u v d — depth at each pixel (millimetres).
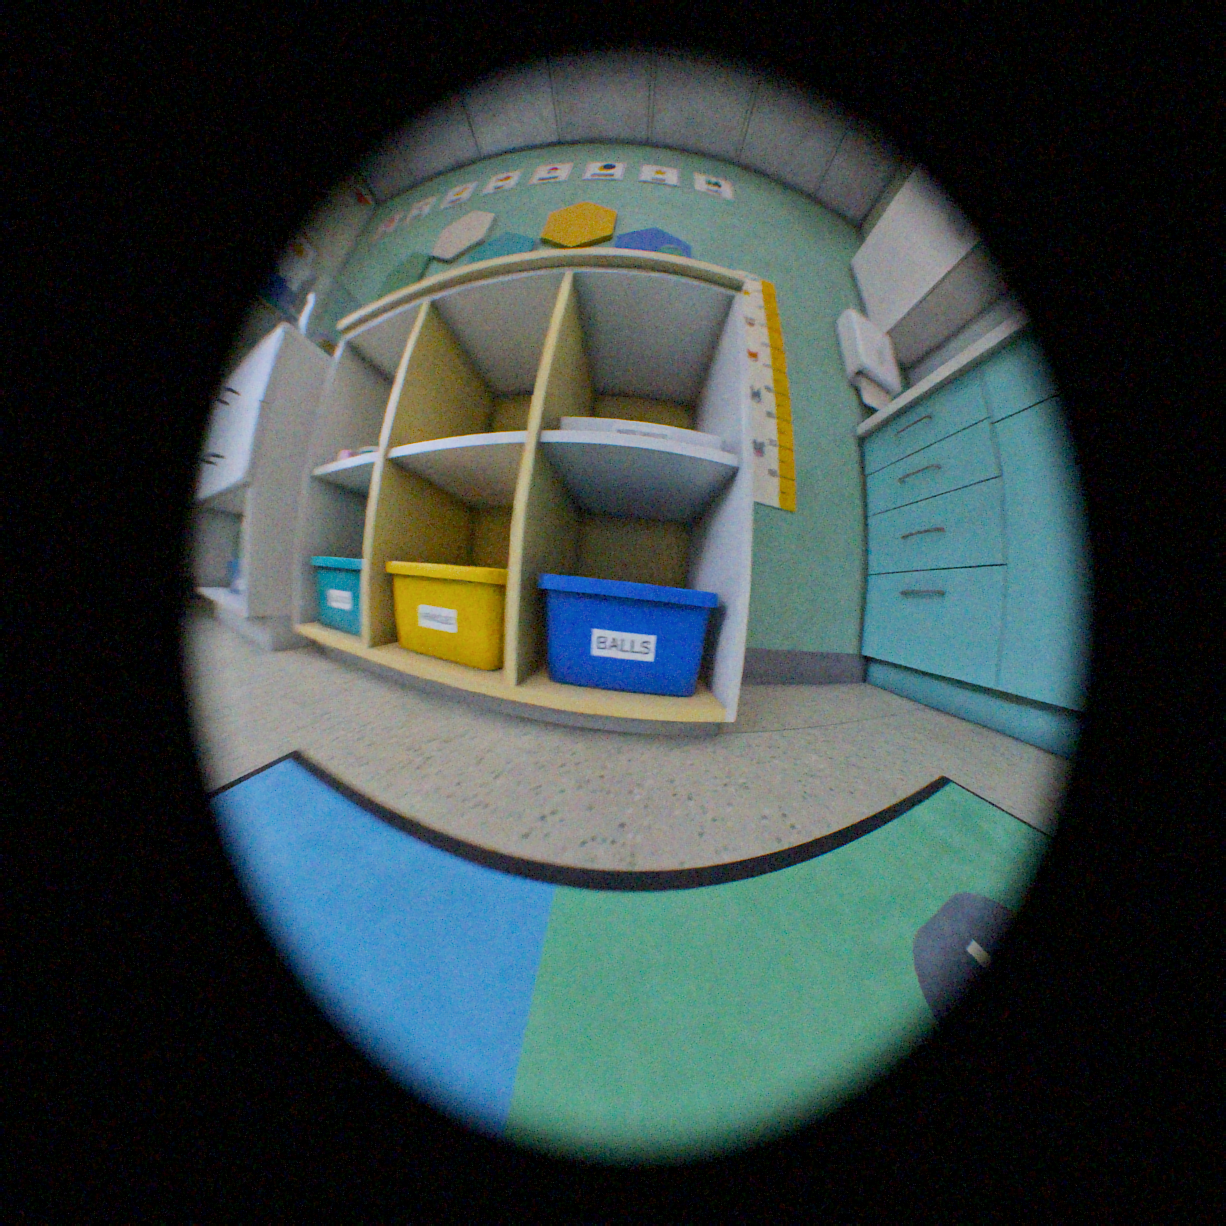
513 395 606
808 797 225
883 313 555
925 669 428
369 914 62
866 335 551
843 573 685
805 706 505
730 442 363
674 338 423
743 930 103
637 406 628
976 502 285
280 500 240
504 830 167
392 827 121
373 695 282
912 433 446
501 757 260
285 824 65
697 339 415
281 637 266
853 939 77
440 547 489
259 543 205
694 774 283
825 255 638
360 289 533
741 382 310
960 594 339
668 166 586
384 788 151
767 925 103
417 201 513
